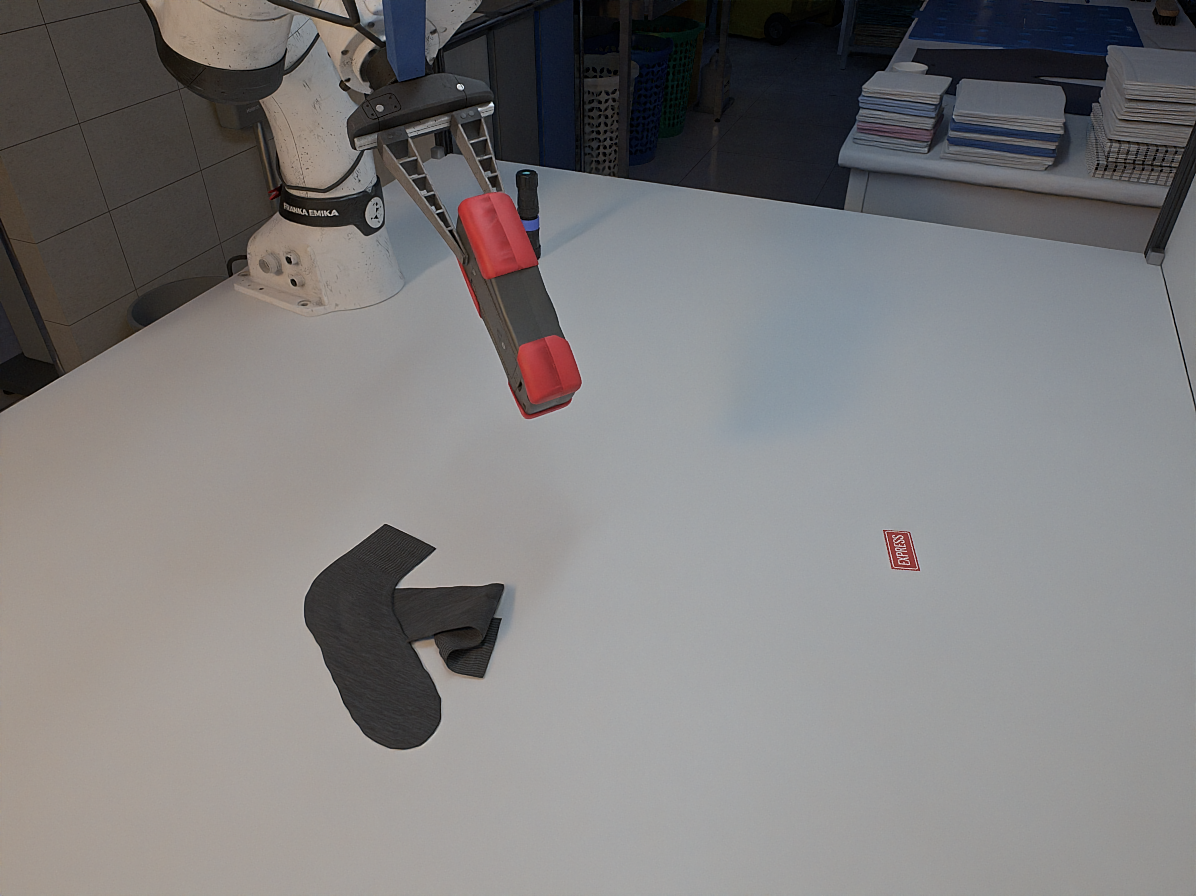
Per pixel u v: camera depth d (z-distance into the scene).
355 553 0.761
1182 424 0.927
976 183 1.609
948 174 1.616
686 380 0.992
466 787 0.585
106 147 2.013
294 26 0.894
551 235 1.315
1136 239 1.589
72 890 0.529
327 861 0.544
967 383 0.989
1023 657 0.675
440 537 0.781
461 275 1.205
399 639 0.681
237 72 0.729
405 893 0.528
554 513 0.808
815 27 6.542
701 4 4.606
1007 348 1.052
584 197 1.439
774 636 0.691
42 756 0.602
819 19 6.518
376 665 0.663
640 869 0.541
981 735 0.619
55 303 1.998
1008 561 0.760
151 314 2.178
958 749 0.610
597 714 0.632
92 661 0.668
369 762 0.600
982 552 0.769
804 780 0.590
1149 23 2.605
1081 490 0.838
